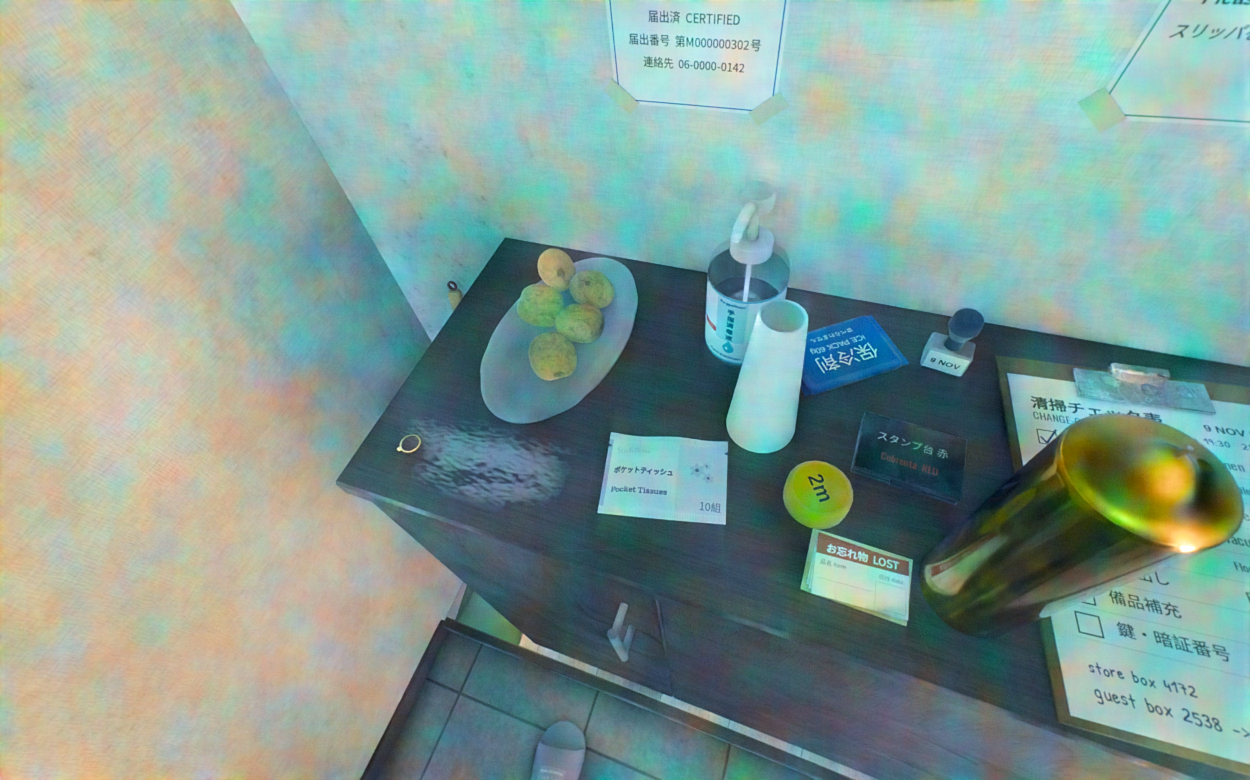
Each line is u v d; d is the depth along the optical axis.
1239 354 0.511
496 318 0.633
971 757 0.564
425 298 0.912
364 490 0.517
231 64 0.589
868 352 0.543
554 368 0.536
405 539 1.087
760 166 0.520
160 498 0.620
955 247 0.518
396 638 1.135
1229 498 0.244
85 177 0.497
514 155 0.610
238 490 0.710
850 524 0.458
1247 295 0.467
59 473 0.529
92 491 0.557
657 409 0.541
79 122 0.486
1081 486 0.257
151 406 0.589
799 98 0.459
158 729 0.686
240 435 0.695
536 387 0.559
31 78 0.454
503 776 1.153
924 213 0.502
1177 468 0.243
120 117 0.511
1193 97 0.374
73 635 0.573
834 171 0.499
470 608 1.319
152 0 0.516
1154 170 0.416
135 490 0.594
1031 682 0.383
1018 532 0.301
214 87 0.579
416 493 0.510
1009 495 0.309
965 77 0.408
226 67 0.585
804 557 0.445
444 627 1.303
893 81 0.426
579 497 0.494
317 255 0.743
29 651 0.542
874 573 0.428
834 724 0.698
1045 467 0.278
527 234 0.705
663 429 0.527
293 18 0.566
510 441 0.534
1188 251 0.454
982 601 0.356
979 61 0.398
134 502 0.596
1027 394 0.511
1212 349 0.515
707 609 0.430
